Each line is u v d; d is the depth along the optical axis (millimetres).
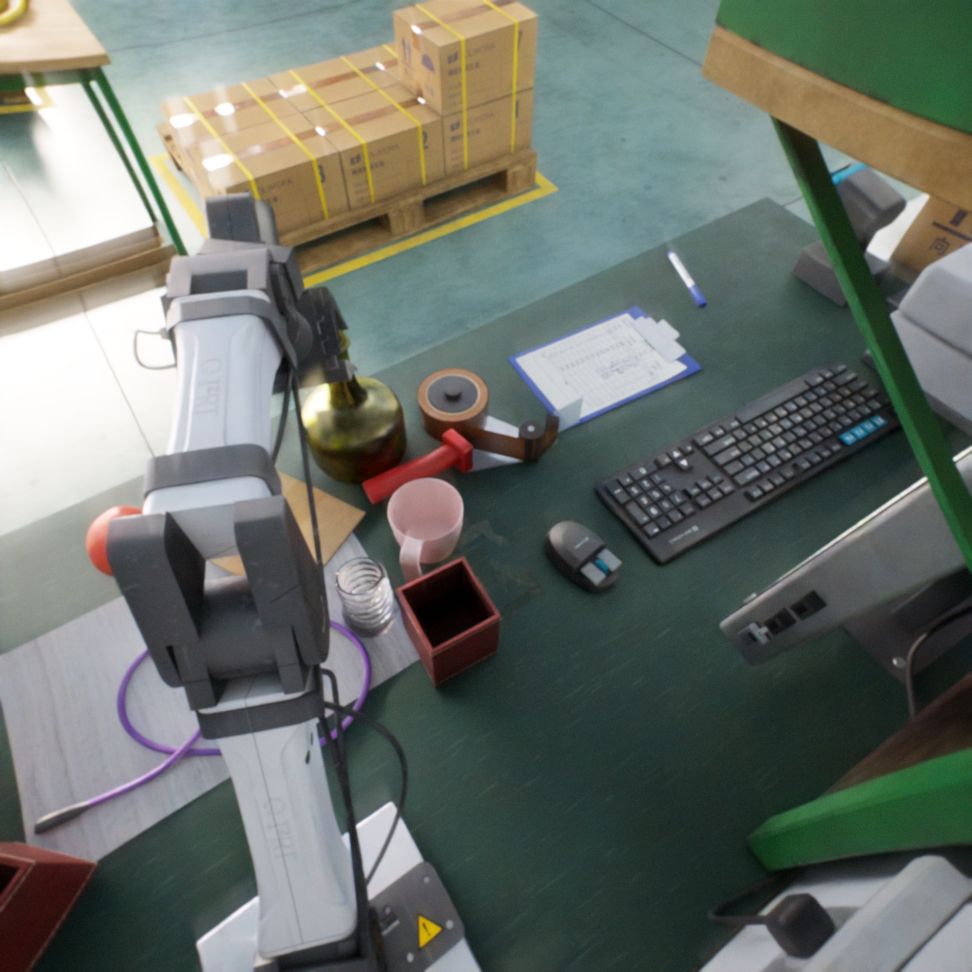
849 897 489
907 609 733
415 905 584
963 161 224
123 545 337
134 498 859
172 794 657
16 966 574
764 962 494
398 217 2445
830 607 493
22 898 549
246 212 525
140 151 1909
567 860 625
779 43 254
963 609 717
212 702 386
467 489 866
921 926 376
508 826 641
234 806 652
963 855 435
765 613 566
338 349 654
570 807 651
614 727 694
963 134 223
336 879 446
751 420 911
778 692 715
